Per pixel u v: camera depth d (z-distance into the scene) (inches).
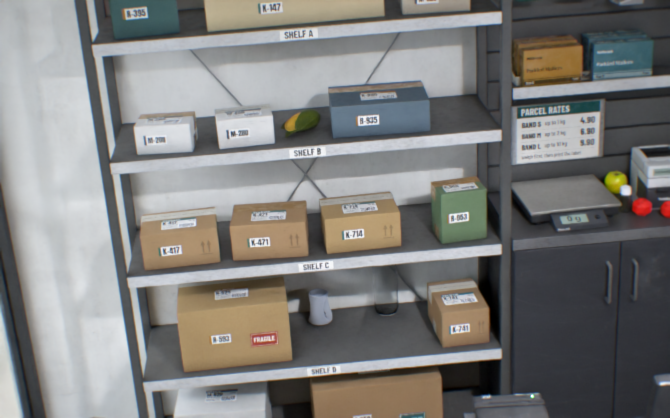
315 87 138.87
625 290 134.82
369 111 126.23
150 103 138.13
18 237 143.95
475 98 138.36
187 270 131.13
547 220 134.23
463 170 144.79
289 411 154.56
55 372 152.25
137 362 135.18
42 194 141.85
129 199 141.31
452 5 121.90
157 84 137.23
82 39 119.03
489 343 139.36
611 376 139.60
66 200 142.41
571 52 132.33
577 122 142.10
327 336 143.88
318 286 149.97
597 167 145.07
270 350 137.76
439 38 137.53
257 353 137.73
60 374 152.43
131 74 136.49
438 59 138.59
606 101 141.67
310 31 120.24
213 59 136.50
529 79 133.09
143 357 152.33
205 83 137.63
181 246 131.13
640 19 137.56
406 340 141.50
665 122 143.76
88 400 154.39
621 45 132.41
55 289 147.28
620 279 134.17
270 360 138.32
